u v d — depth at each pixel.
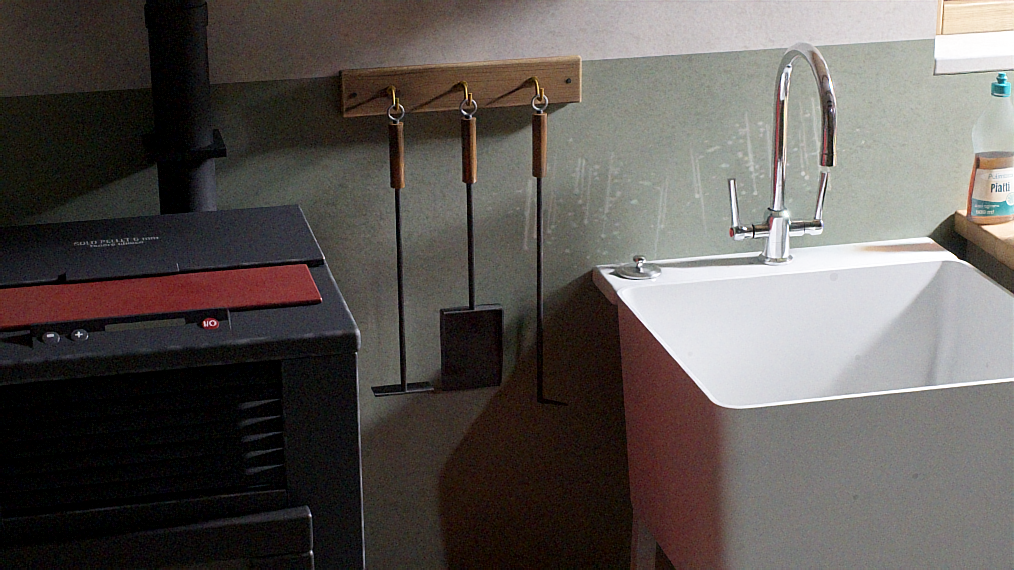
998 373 2.978
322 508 2.407
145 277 2.499
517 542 3.213
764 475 2.589
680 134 3.055
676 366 2.702
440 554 3.188
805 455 2.592
